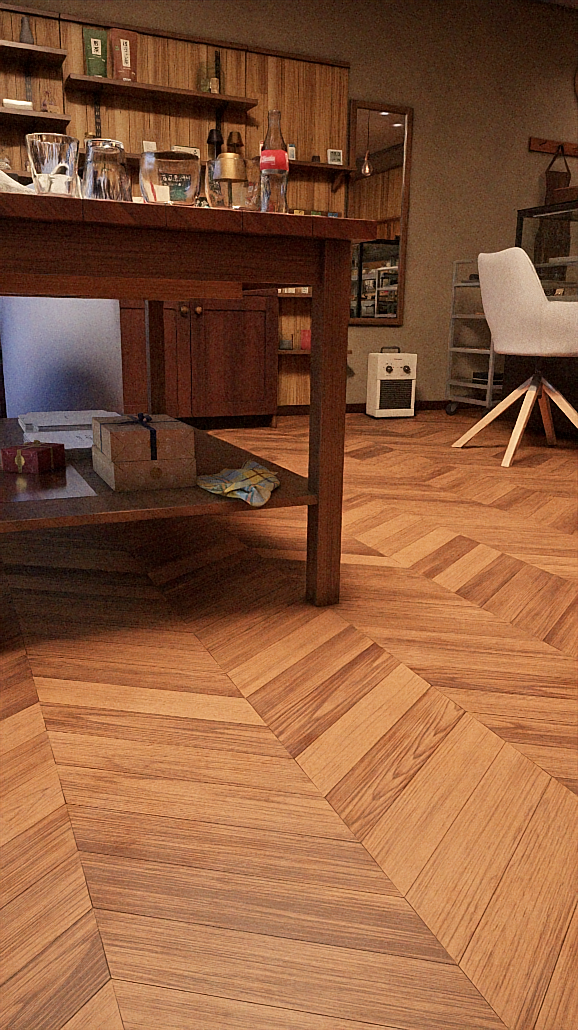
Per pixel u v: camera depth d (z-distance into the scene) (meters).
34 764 1.035
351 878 0.835
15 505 1.428
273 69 4.233
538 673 1.328
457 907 0.796
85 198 1.218
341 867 0.851
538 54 4.895
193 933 0.757
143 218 1.259
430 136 4.724
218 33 4.092
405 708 1.200
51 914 0.778
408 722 1.159
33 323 2.848
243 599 1.651
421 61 4.588
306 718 1.165
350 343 4.831
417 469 3.117
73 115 3.882
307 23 4.268
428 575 1.826
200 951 0.736
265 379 4.108
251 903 0.797
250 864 0.853
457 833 0.911
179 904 0.794
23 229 1.237
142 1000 0.683
